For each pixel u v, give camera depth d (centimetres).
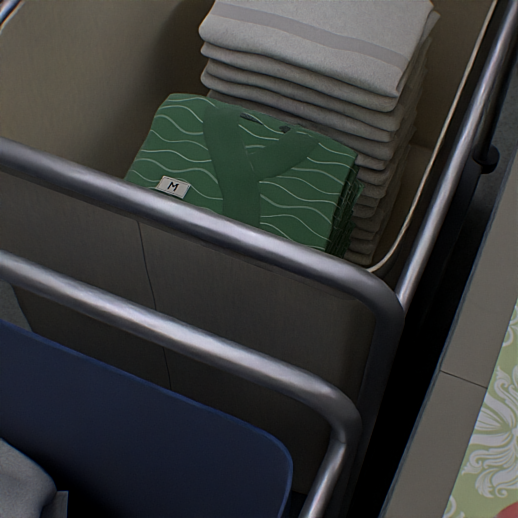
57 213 97.5
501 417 72.5
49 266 110.1
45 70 113.3
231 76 135.0
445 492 69.4
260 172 119.2
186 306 103.2
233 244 78.8
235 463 85.3
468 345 76.0
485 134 168.2
